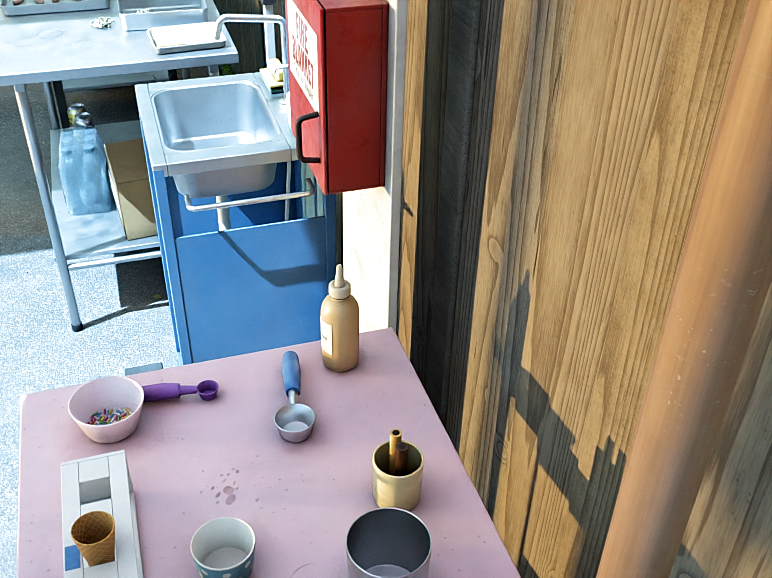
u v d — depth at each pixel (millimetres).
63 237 2680
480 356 1581
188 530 1147
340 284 1321
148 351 2658
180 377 1384
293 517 1168
